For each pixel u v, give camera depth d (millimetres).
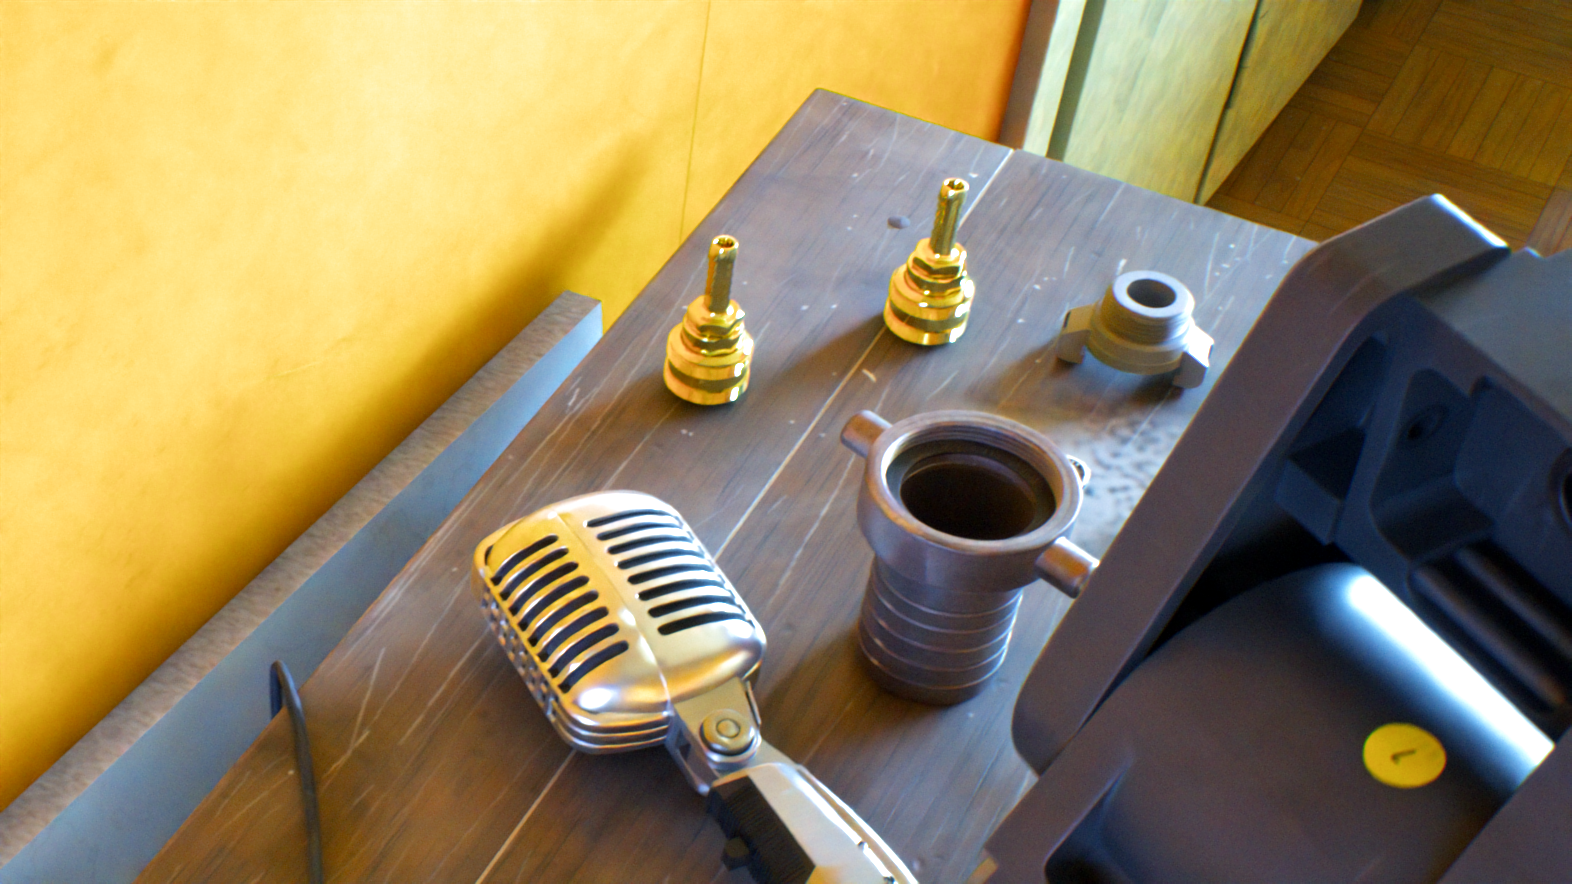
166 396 853
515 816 808
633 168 1112
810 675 855
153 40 750
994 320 996
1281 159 2336
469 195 983
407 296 977
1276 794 350
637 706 795
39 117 719
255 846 798
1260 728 355
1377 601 369
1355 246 336
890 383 968
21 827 882
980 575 781
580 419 951
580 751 829
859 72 1313
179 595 929
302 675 996
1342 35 2492
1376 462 353
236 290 861
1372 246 335
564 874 791
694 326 937
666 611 809
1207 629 366
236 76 798
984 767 825
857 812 810
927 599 808
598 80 1036
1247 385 346
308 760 819
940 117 1473
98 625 886
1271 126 2375
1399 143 2356
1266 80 2160
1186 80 1886
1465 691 355
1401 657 358
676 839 802
